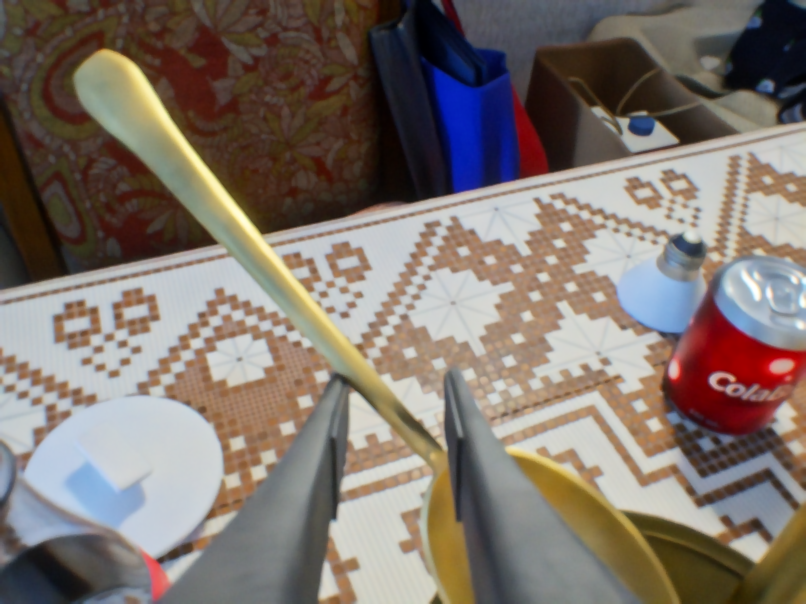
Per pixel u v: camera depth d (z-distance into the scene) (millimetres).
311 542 110
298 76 723
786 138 626
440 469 181
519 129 854
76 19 609
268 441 387
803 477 391
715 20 1060
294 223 837
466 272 488
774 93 891
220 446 384
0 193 737
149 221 757
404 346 440
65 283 453
